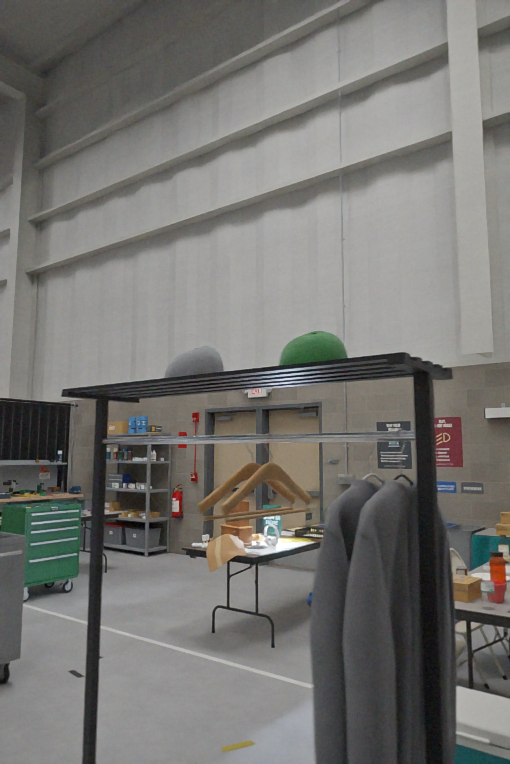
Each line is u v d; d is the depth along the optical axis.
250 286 8.644
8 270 11.931
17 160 12.187
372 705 1.135
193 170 9.621
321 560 1.222
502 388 6.185
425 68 7.292
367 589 1.163
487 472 6.186
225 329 8.794
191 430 8.854
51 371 11.442
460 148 6.366
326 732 1.181
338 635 1.197
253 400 8.193
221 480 8.590
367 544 1.182
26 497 8.554
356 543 1.183
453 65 6.518
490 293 6.005
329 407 7.438
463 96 6.408
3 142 13.641
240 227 8.883
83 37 11.823
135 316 10.110
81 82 11.956
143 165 10.394
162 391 1.986
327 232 7.865
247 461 8.335
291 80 8.588
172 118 10.120
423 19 7.382
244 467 1.620
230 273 8.854
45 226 12.215
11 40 11.914
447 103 7.017
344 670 1.197
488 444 6.211
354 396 7.239
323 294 7.799
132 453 9.604
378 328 7.266
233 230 8.926
